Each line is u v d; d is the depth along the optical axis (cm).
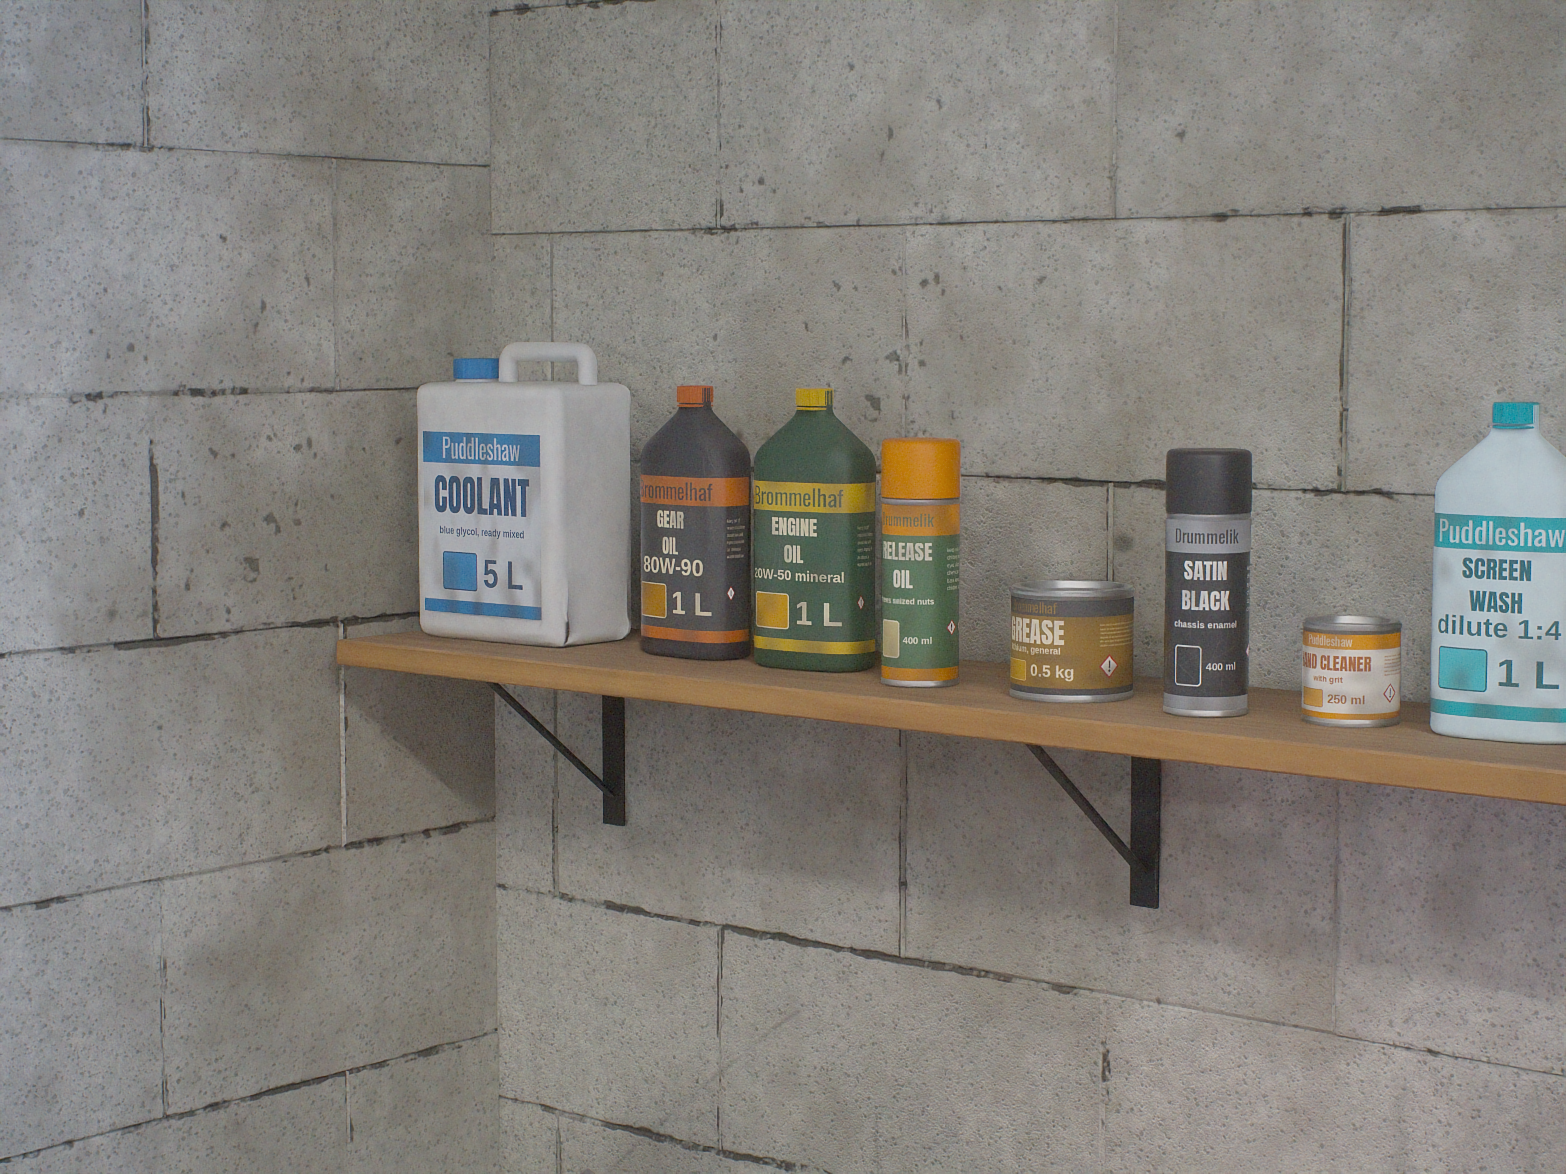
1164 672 224.7
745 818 279.1
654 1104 289.8
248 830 276.1
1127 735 218.6
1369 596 233.9
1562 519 206.0
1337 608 235.9
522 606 269.3
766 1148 280.5
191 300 267.2
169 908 269.4
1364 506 233.6
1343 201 233.0
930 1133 267.2
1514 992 228.2
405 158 286.2
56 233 255.5
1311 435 236.3
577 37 286.1
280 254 274.9
